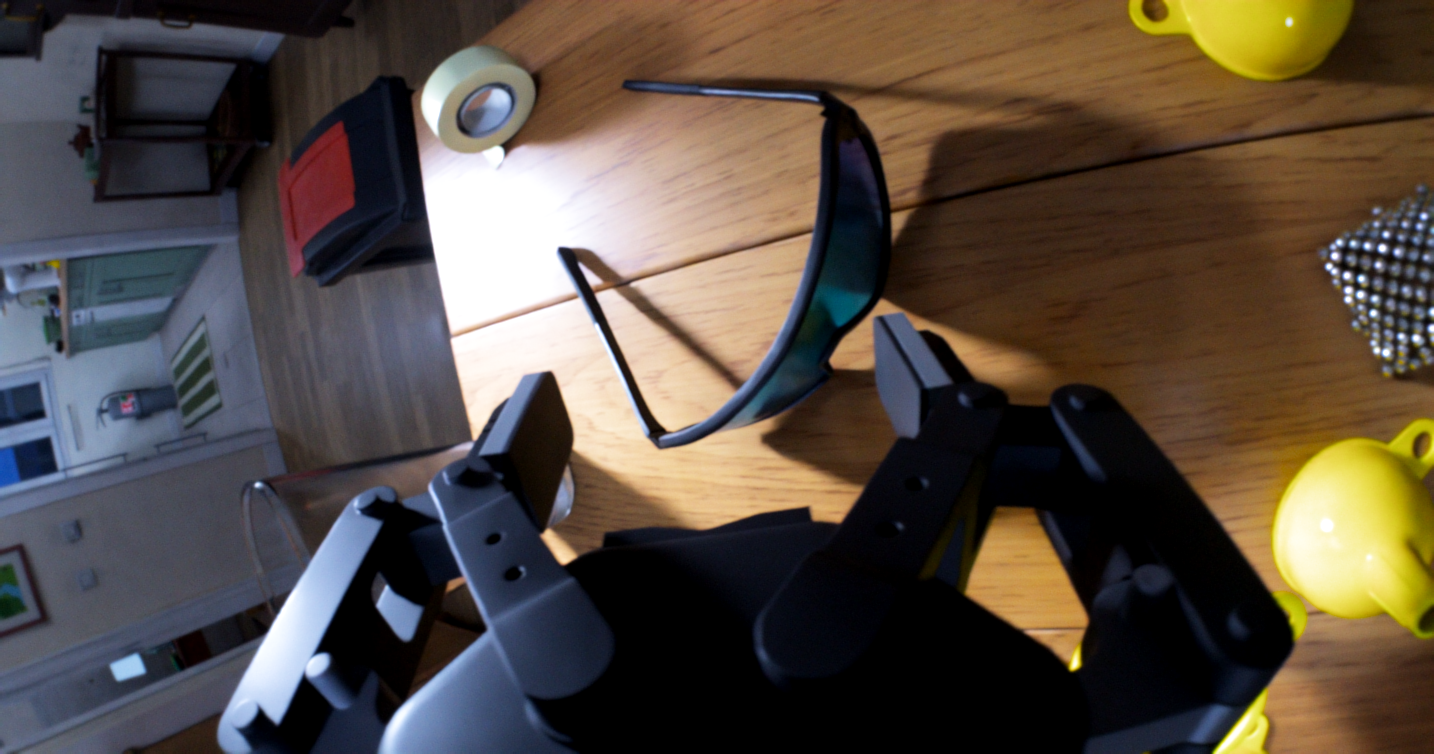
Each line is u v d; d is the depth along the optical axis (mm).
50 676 1410
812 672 51
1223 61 131
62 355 3496
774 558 76
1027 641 57
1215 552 56
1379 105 104
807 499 251
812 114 215
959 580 84
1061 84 165
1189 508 63
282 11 1357
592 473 317
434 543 105
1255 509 153
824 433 240
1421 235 92
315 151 907
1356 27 102
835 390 234
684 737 56
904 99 196
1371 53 101
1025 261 186
